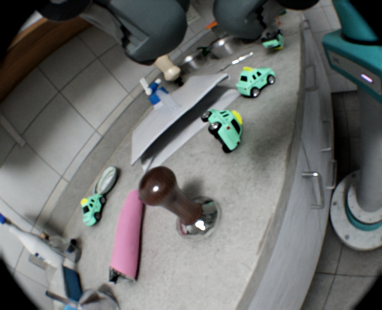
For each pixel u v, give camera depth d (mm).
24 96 413
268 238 174
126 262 216
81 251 352
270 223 178
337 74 1233
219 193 246
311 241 462
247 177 236
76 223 469
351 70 275
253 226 186
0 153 358
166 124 367
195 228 206
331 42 306
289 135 236
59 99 510
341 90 1322
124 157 548
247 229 188
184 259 206
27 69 377
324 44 327
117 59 660
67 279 256
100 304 178
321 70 930
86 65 571
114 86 660
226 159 281
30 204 431
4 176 367
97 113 616
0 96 314
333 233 785
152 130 408
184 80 736
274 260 242
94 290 201
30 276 374
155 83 542
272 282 247
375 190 503
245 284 148
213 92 450
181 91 503
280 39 408
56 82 495
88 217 371
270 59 425
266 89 342
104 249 307
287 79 323
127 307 191
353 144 1002
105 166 614
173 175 184
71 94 541
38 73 440
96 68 601
